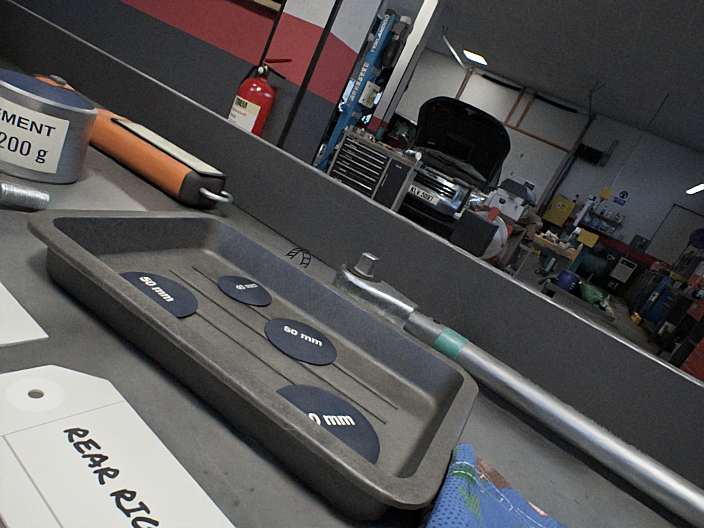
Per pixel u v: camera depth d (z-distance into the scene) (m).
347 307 0.328
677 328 6.413
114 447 0.169
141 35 2.462
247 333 0.281
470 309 0.421
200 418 0.204
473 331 0.421
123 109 0.611
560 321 0.388
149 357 0.226
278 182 0.507
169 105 0.574
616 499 0.303
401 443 0.248
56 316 0.223
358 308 0.325
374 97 8.307
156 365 0.223
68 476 0.152
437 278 0.433
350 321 0.327
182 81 2.350
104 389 0.193
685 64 7.316
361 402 0.265
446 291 0.430
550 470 0.299
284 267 0.346
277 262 0.348
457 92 14.137
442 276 0.431
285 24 1.965
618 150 12.331
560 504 0.268
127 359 0.217
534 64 10.975
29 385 0.178
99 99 0.631
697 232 9.755
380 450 0.235
